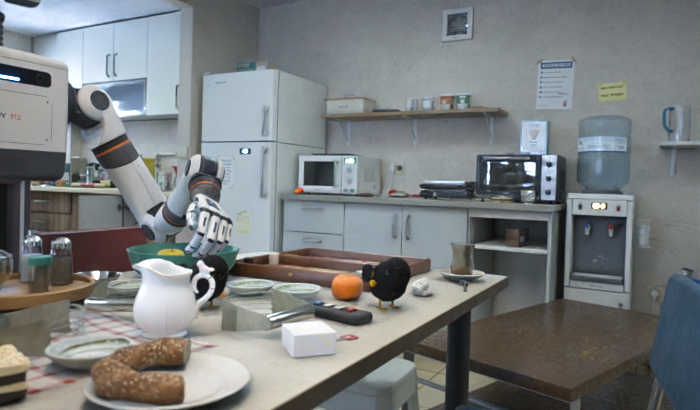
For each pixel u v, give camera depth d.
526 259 3.391
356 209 3.320
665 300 1.083
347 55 4.022
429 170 3.723
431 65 3.710
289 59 4.271
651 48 3.081
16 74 1.110
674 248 3.037
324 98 4.033
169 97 4.525
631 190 3.136
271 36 4.353
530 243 3.185
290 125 3.670
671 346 0.972
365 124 3.956
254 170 3.566
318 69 4.144
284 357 0.710
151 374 0.512
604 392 2.227
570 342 1.920
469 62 3.583
